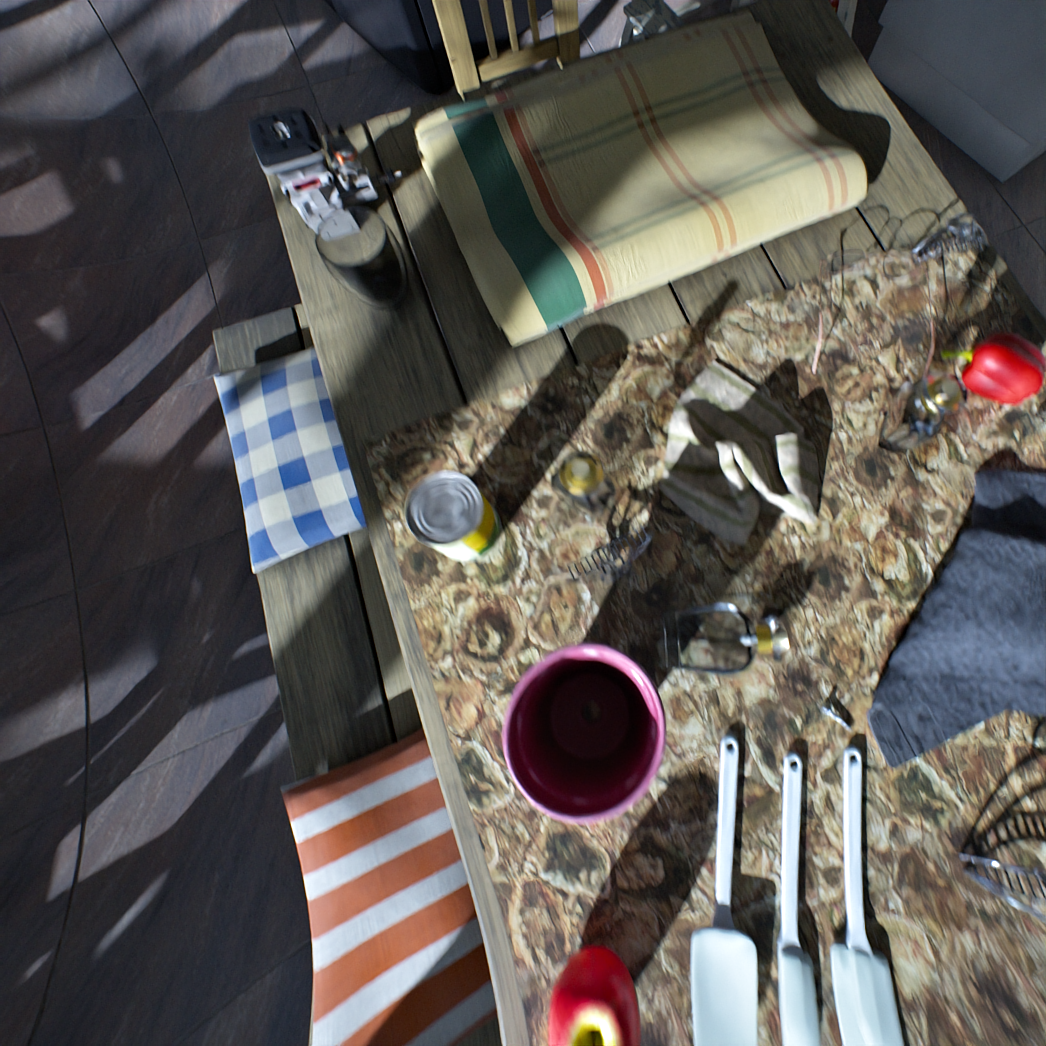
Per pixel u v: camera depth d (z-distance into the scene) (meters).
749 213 0.739
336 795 0.830
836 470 0.700
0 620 1.410
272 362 1.038
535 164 0.781
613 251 0.713
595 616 0.651
